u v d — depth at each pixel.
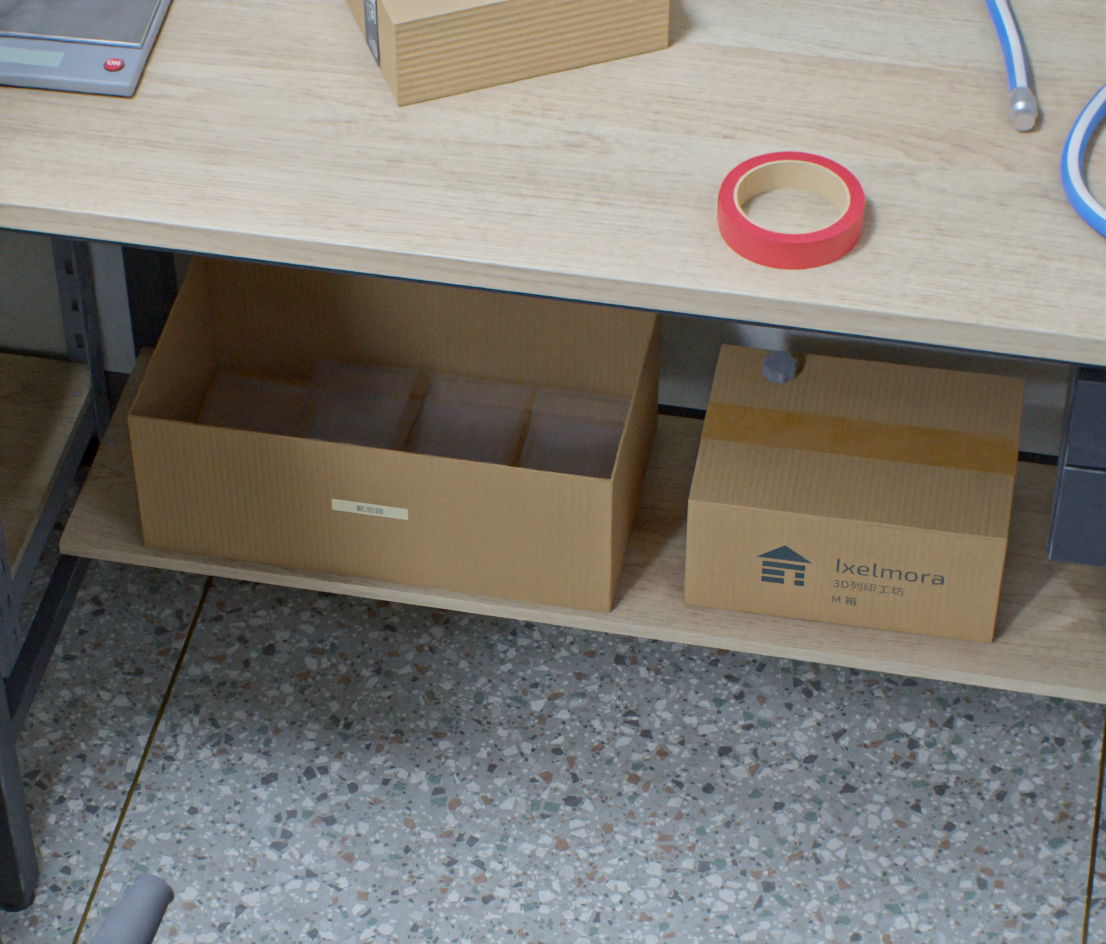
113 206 2.263
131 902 1.964
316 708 3.124
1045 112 2.307
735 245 2.205
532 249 2.218
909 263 2.196
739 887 2.955
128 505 3.016
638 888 2.958
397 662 3.163
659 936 2.919
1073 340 2.144
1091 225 2.209
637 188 2.260
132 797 3.052
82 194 2.274
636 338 2.988
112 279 3.229
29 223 2.280
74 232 2.276
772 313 2.186
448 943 2.920
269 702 3.131
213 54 2.383
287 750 3.087
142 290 3.118
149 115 2.335
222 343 3.113
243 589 3.239
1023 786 3.029
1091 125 2.274
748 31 2.384
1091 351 2.147
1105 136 2.286
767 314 2.187
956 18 2.387
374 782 3.056
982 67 2.345
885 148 2.283
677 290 2.190
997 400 2.885
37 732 3.113
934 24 2.383
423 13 2.287
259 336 3.095
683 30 2.387
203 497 2.910
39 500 3.166
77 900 2.967
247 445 2.848
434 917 2.941
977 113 2.308
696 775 3.051
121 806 3.045
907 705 3.104
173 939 2.933
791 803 3.023
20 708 2.870
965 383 2.902
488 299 2.994
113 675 3.162
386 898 2.958
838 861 2.973
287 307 3.059
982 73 2.340
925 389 2.898
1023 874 2.956
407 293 3.012
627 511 2.920
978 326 2.154
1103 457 2.254
